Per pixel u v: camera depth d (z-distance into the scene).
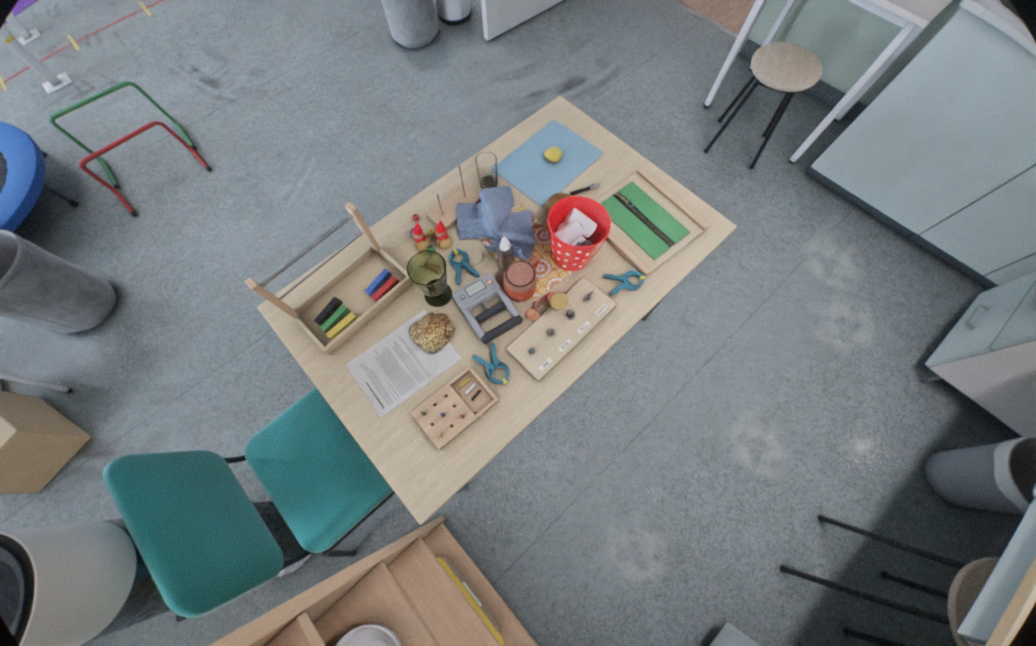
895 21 1.551
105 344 1.843
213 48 2.570
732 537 1.526
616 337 1.048
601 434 1.673
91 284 1.801
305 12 2.693
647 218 1.163
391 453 0.948
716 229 1.165
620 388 1.743
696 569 1.489
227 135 2.302
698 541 1.523
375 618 0.778
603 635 1.418
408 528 1.551
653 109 2.339
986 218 1.677
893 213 1.916
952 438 1.650
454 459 0.942
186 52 2.558
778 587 1.466
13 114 2.378
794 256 1.971
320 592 0.580
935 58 1.488
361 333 1.060
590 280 1.109
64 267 1.702
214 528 0.930
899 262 1.951
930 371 1.729
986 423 1.670
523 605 1.454
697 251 1.139
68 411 1.732
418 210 1.201
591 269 1.121
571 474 1.617
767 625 1.424
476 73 2.465
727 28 2.586
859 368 1.761
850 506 1.561
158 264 1.995
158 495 0.888
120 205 2.128
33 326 1.879
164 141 2.289
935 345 1.796
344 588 0.701
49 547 0.718
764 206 2.081
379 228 1.179
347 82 2.449
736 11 2.646
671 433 1.670
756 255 1.975
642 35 2.574
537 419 1.699
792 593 1.459
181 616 0.783
